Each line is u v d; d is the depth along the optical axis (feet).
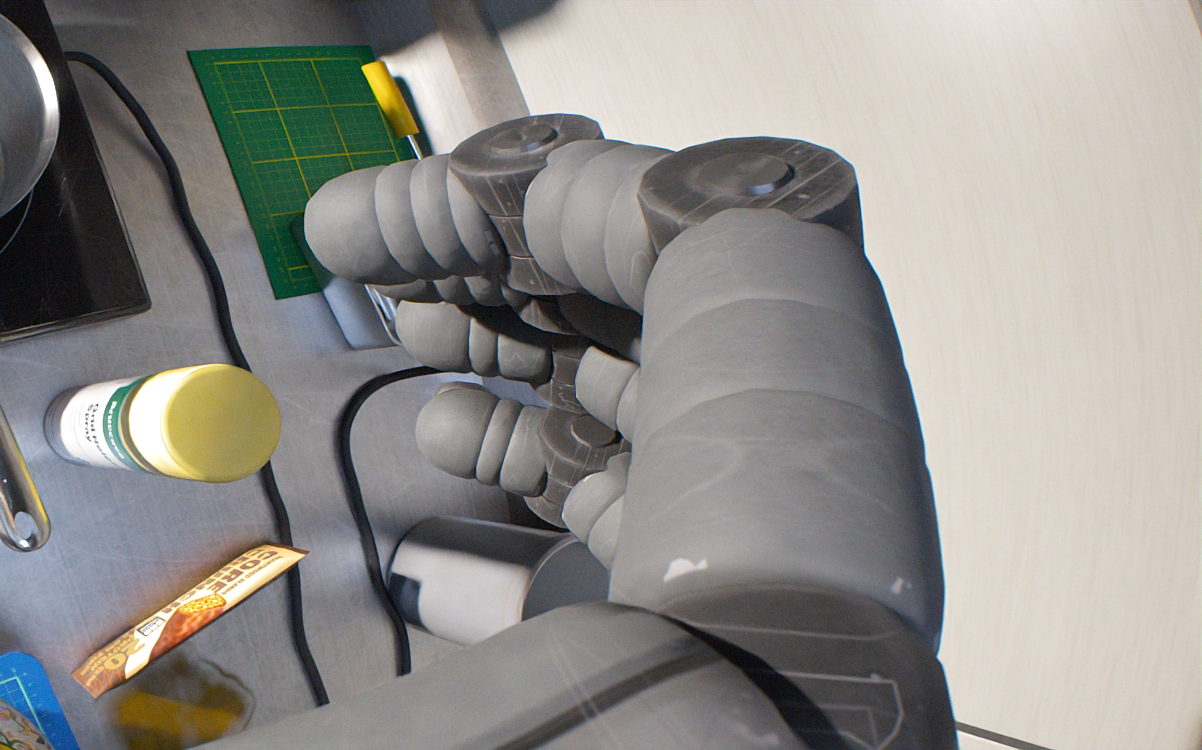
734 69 1.194
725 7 1.120
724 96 1.255
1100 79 0.521
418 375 2.071
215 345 1.998
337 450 2.144
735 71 1.195
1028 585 1.008
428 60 1.828
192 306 1.964
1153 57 0.406
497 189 0.171
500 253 0.189
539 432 0.320
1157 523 0.712
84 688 2.067
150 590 2.067
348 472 2.133
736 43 1.152
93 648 2.054
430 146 2.003
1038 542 0.969
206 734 2.186
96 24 1.755
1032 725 1.030
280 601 2.176
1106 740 0.856
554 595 2.097
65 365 1.907
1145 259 0.597
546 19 1.549
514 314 0.289
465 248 0.193
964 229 0.914
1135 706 0.790
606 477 0.299
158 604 2.080
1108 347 0.726
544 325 0.253
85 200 1.636
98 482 1.981
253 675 2.195
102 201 1.646
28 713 2.026
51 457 1.938
